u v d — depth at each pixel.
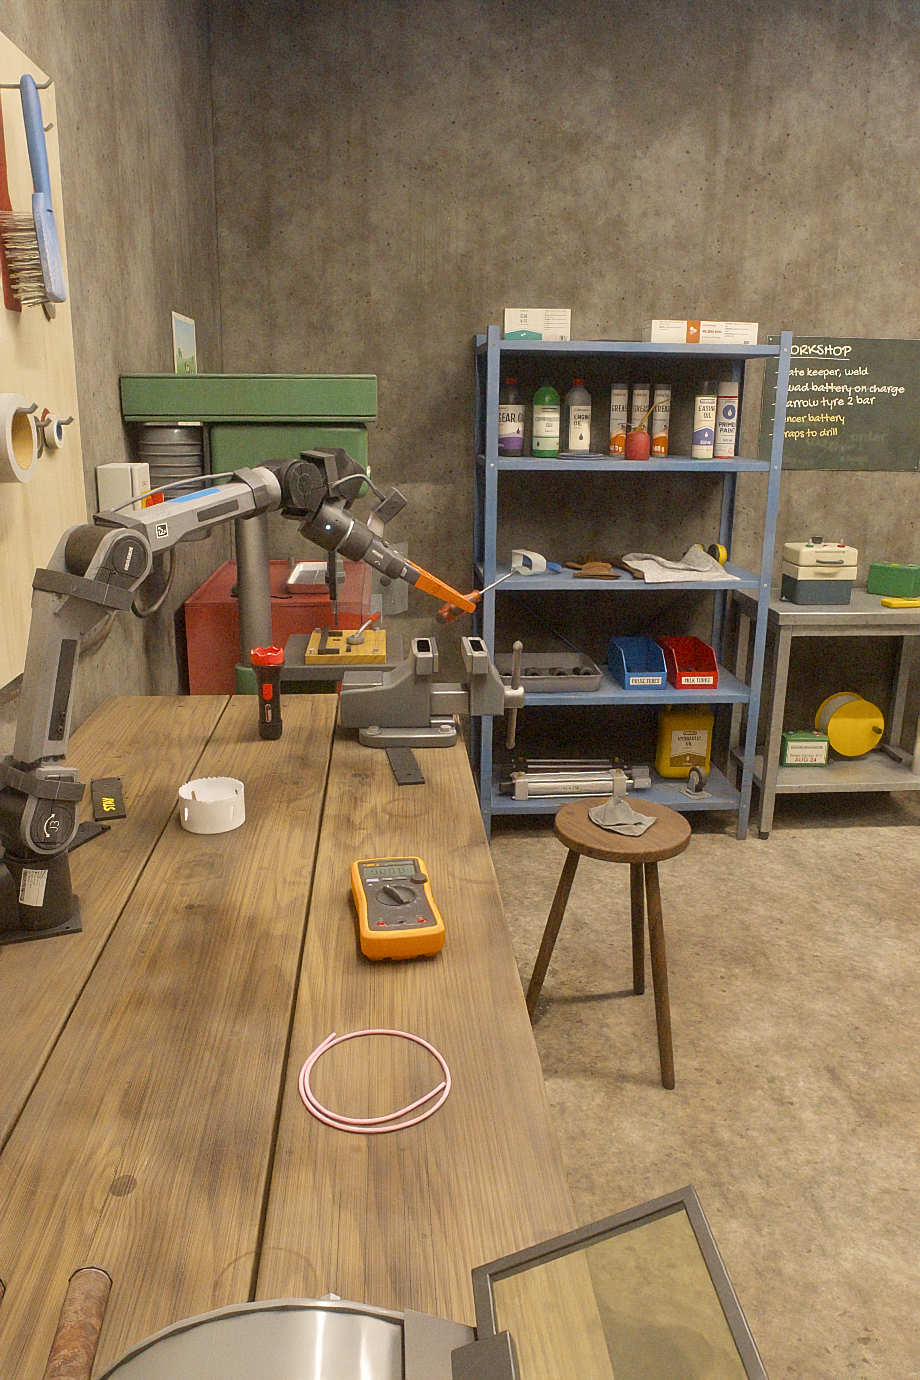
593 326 3.310
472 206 3.185
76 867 1.186
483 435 3.377
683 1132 2.018
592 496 3.462
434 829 1.303
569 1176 1.900
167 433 2.025
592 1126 2.035
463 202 3.180
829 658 3.682
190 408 1.996
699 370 3.372
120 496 1.821
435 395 3.335
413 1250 0.651
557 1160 0.732
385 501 1.293
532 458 3.125
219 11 2.984
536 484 3.437
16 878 1.017
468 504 3.440
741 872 3.154
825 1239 1.750
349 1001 0.927
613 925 2.829
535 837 3.399
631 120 3.147
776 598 3.394
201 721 1.730
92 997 0.928
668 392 3.208
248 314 3.226
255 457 2.047
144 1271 0.632
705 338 3.008
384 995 0.937
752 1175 1.902
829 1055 2.260
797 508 3.523
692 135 3.171
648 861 2.052
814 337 3.363
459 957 1.003
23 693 1.012
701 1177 1.898
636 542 3.516
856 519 3.548
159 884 1.148
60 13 1.603
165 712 1.778
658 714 3.567
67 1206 0.683
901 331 3.382
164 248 2.396
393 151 3.125
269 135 3.088
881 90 3.170
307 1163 0.726
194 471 2.068
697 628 3.616
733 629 3.626
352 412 2.020
